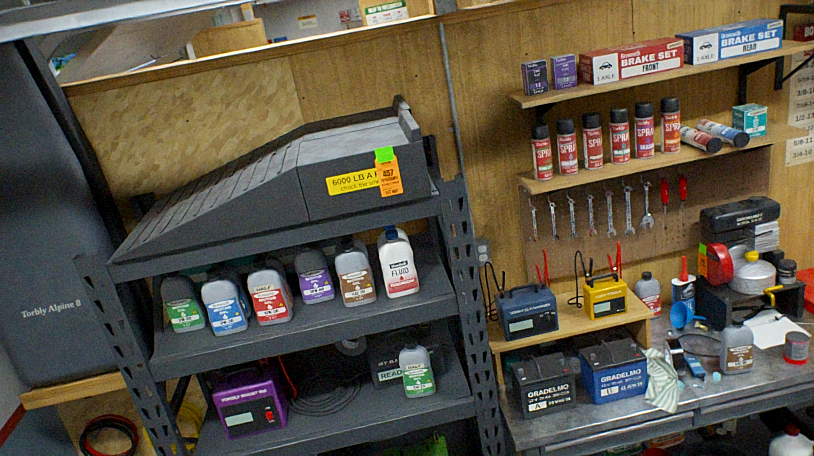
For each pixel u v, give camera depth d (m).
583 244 2.478
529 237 2.432
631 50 2.059
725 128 2.231
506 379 2.380
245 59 2.063
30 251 1.923
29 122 1.795
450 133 2.263
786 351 2.195
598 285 2.329
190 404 2.489
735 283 2.385
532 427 2.116
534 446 2.078
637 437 2.185
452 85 2.186
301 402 2.172
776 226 2.385
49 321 2.015
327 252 2.224
